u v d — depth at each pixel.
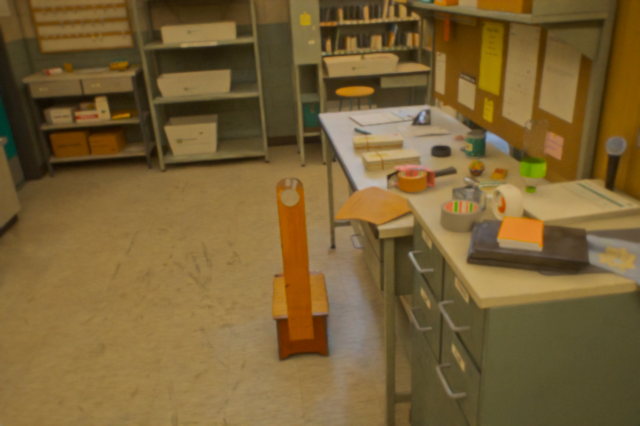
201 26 4.748
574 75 1.719
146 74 4.741
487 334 1.139
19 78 4.859
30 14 4.963
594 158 1.705
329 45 5.151
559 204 1.467
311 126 4.921
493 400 1.209
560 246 1.199
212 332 2.697
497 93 2.285
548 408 1.238
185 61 5.270
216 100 5.445
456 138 2.522
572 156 1.775
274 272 3.220
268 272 3.224
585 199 1.489
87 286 3.185
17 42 4.891
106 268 3.378
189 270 3.298
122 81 4.849
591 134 1.664
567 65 1.753
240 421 2.140
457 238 1.353
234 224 3.893
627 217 1.414
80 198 4.550
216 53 5.275
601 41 1.558
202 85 4.954
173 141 5.105
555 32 1.545
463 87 2.669
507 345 1.155
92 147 5.109
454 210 1.453
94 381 2.406
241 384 2.336
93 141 5.087
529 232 1.225
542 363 1.185
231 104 5.477
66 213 4.256
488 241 1.238
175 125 5.359
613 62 1.572
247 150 5.205
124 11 5.027
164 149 5.568
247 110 5.519
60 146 5.073
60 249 3.664
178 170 5.107
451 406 1.439
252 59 5.335
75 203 4.448
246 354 2.523
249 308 2.878
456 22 2.653
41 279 3.293
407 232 1.702
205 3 5.095
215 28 4.768
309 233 3.689
